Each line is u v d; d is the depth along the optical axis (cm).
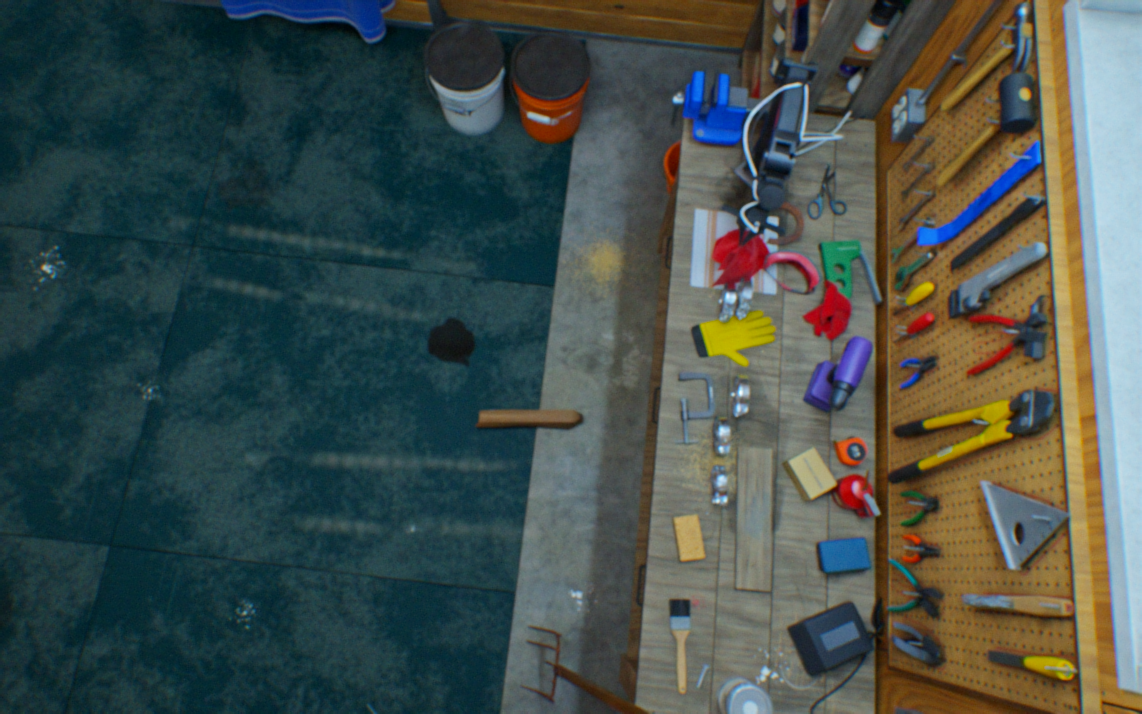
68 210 318.2
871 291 217.6
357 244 316.5
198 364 301.2
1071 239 133.5
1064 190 137.1
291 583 279.3
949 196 176.6
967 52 181.2
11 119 329.5
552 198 324.1
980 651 143.0
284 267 313.1
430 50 300.7
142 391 297.7
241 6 314.4
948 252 174.0
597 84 340.0
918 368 182.8
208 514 285.4
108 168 323.9
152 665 270.8
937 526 164.9
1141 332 121.3
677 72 342.6
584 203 323.8
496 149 330.0
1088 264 127.4
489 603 278.8
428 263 314.8
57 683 268.5
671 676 189.5
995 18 169.5
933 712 162.9
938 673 157.5
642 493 272.0
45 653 271.1
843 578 196.9
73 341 302.7
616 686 271.9
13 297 307.3
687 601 193.1
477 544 284.4
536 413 288.5
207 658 271.8
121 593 277.2
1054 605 118.7
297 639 274.1
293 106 333.9
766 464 202.6
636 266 316.3
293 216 319.4
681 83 341.1
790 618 193.9
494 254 316.5
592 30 341.9
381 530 285.1
